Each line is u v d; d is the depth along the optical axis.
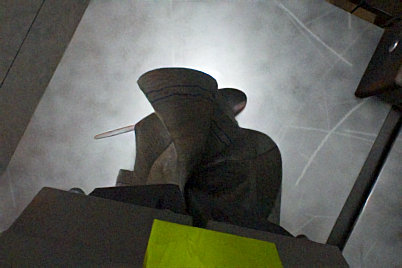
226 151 0.278
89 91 0.303
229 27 0.302
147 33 0.303
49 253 0.067
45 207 0.081
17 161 0.302
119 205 0.091
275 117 0.299
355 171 0.297
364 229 0.295
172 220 0.091
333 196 0.296
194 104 0.181
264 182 0.295
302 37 0.301
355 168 0.297
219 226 0.094
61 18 1.098
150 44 0.303
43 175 0.301
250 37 0.301
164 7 0.304
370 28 0.300
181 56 0.302
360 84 0.291
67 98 0.303
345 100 0.299
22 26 1.099
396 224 0.295
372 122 0.298
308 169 0.297
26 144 0.302
